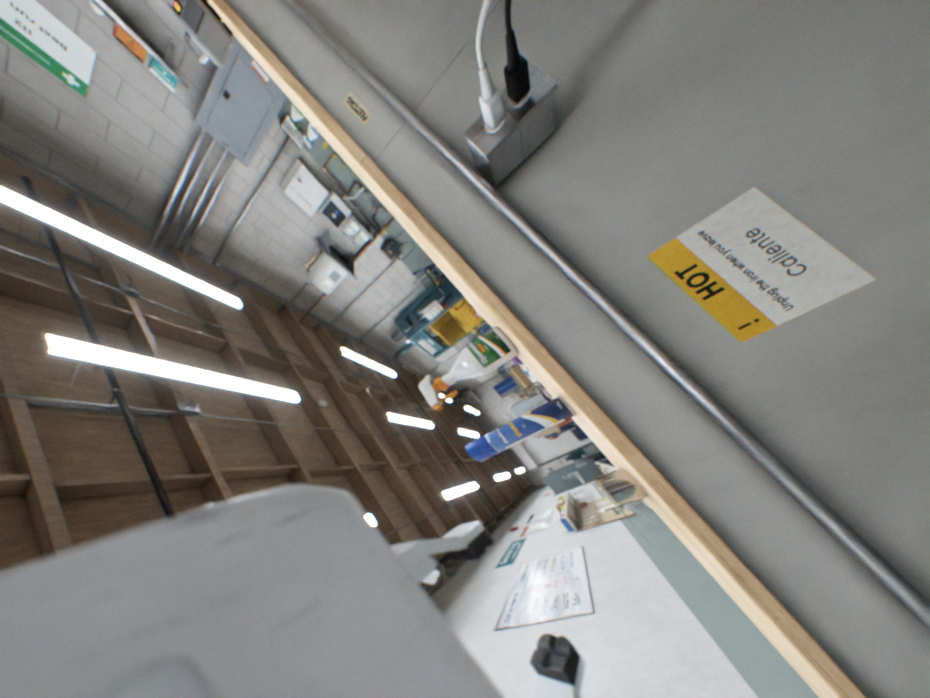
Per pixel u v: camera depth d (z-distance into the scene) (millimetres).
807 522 272
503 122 318
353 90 465
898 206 234
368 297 4537
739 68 268
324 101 494
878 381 246
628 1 301
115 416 1667
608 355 334
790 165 259
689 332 299
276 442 2385
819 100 248
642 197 308
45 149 2081
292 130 2468
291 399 2294
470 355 447
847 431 256
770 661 688
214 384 1803
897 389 242
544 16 336
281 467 2135
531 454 9655
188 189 2548
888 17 229
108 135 2133
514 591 1772
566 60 330
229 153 2469
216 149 2416
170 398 1864
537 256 360
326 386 3784
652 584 1218
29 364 1516
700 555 356
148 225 2683
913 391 238
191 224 2812
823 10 244
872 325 245
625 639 966
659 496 310
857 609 261
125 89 1985
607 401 338
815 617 274
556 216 347
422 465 4514
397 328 5525
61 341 1268
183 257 2896
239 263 3316
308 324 4520
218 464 1957
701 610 948
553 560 2024
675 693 710
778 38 256
